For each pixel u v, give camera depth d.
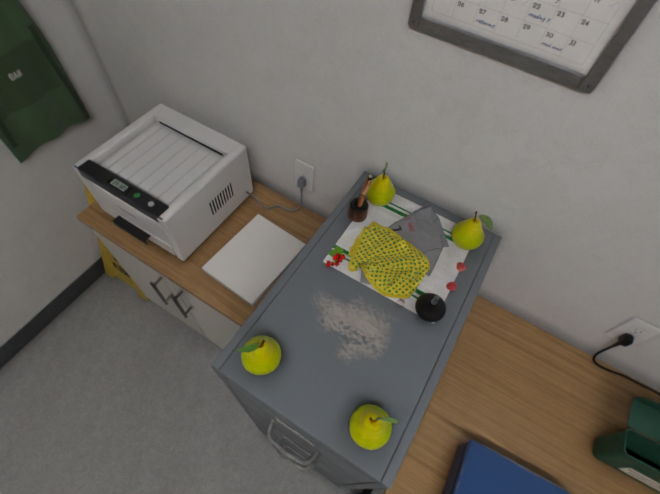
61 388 1.640
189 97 1.269
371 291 0.850
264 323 0.794
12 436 1.528
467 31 0.664
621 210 0.754
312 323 0.801
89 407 1.607
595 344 1.078
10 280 1.516
